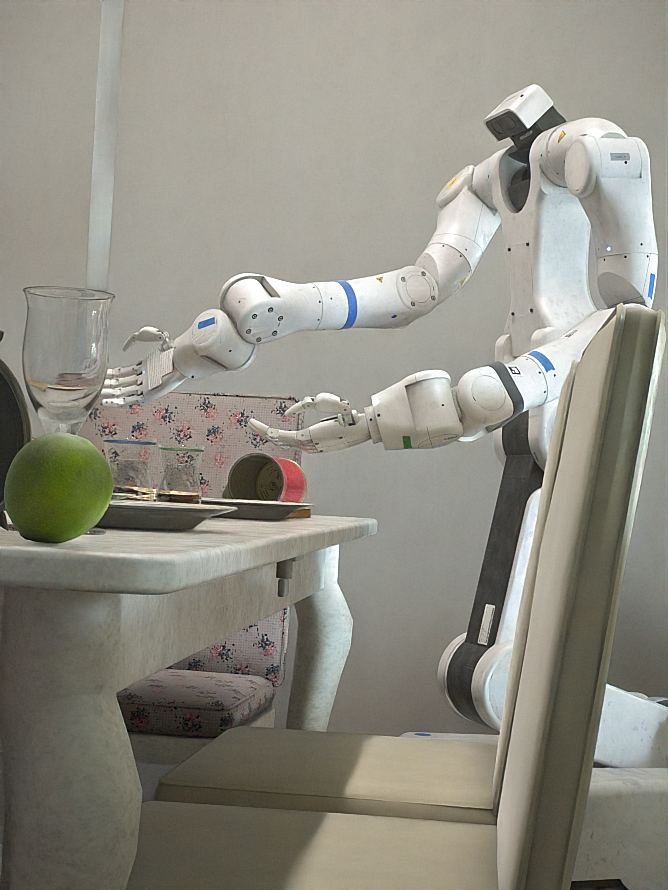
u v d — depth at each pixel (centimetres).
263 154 346.8
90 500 110.8
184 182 348.3
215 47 348.5
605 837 255.9
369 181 344.5
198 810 175.9
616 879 256.6
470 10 343.4
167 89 349.2
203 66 348.6
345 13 346.0
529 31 342.1
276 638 305.1
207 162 347.9
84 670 111.0
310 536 177.6
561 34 341.4
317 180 345.6
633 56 339.9
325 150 345.6
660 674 335.9
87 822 107.5
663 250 338.2
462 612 340.1
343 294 278.7
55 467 110.0
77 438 112.6
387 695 341.2
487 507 340.2
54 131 332.8
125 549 109.5
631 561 337.1
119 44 348.6
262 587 192.8
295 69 346.7
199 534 147.1
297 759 210.1
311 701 259.8
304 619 262.0
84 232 331.7
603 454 134.9
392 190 344.0
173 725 265.7
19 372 332.2
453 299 342.1
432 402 236.5
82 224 331.7
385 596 341.8
